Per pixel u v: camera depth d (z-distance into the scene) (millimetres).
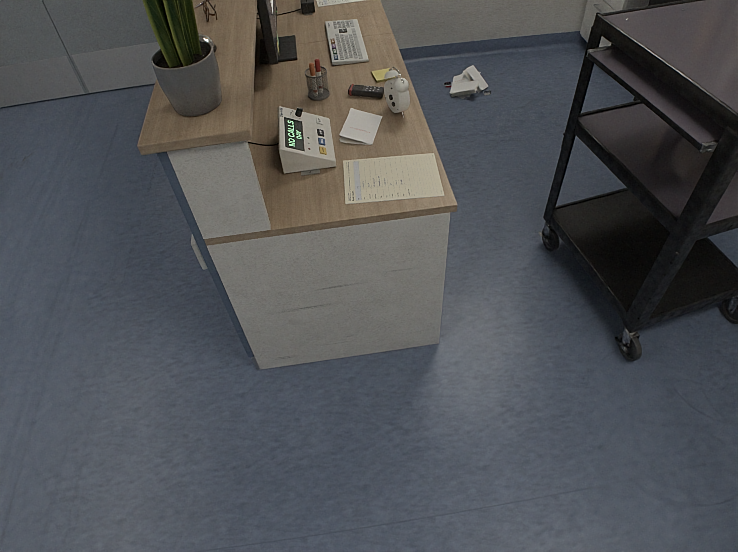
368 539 1618
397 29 3383
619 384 1915
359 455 1799
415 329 1977
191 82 1169
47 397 2005
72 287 2378
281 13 2445
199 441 1860
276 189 1593
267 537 1636
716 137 1314
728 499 1621
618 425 1813
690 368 1939
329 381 1994
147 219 2654
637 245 2102
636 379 1924
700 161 1703
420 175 1596
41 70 3359
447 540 1604
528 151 2849
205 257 1526
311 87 1875
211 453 1829
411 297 1817
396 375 1995
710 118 1370
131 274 2410
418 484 1723
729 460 1703
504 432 1823
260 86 2004
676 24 1552
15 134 3277
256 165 1677
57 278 2420
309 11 2415
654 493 1653
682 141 1778
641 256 2062
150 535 1653
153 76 3520
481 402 1903
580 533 1591
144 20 3228
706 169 1351
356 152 1692
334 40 2177
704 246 2078
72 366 2094
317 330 1891
